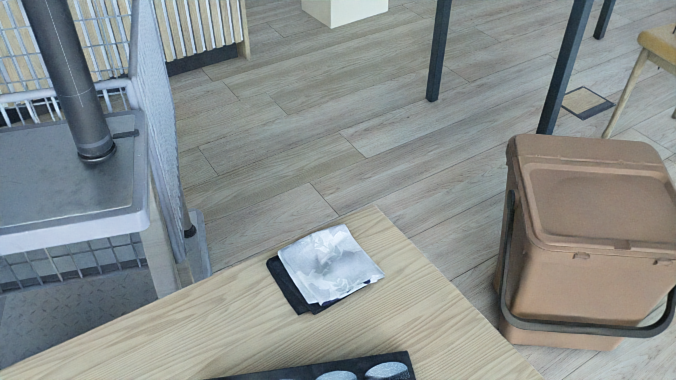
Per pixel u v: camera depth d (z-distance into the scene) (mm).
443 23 2110
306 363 622
